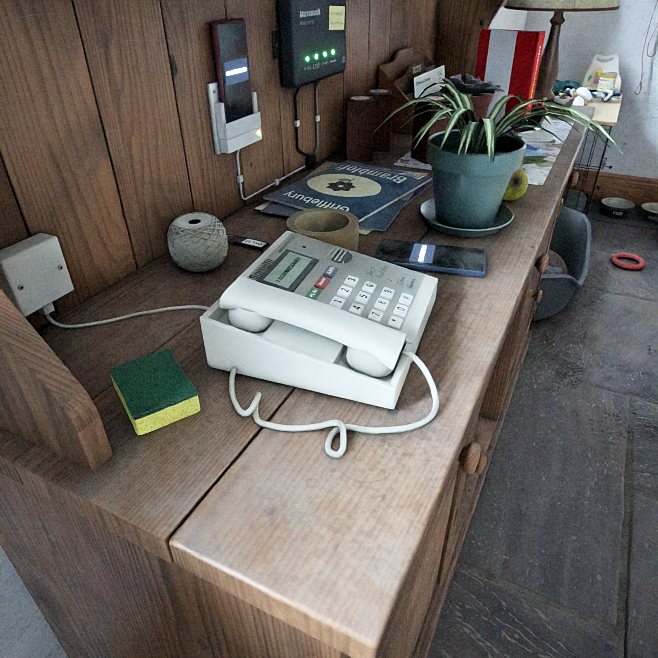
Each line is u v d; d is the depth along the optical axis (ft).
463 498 4.291
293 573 1.150
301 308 1.585
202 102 2.426
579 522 4.499
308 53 2.910
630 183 10.111
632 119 9.632
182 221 2.240
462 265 2.264
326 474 1.374
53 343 1.869
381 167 3.327
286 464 1.403
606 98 8.495
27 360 1.246
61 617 2.247
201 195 2.581
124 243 2.217
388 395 1.520
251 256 2.422
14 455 1.438
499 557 4.239
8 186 1.717
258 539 1.220
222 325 1.603
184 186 2.458
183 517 1.272
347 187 2.945
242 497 1.317
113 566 1.601
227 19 2.440
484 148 2.520
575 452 5.149
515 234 2.596
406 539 1.216
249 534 1.230
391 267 2.029
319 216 2.466
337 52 3.197
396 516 1.267
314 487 1.340
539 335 6.784
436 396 1.564
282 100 3.006
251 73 2.694
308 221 2.461
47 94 1.758
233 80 2.491
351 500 1.307
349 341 1.550
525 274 2.260
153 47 2.100
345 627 1.056
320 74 3.081
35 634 2.486
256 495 1.321
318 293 1.788
